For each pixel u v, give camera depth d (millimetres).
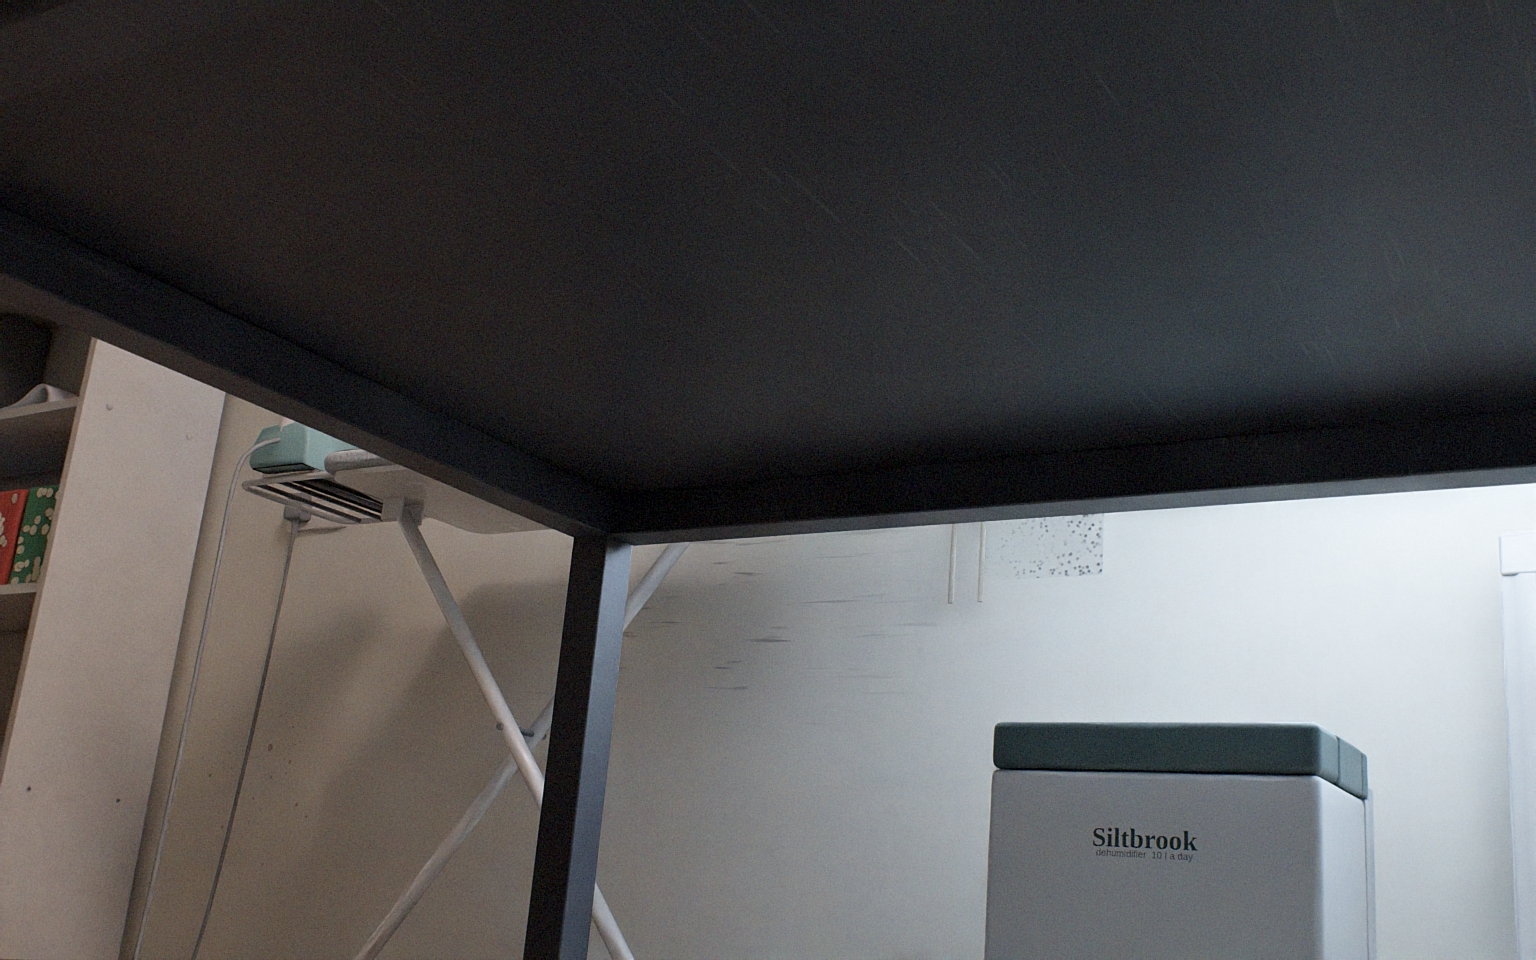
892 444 1362
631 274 1053
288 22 784
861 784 1987
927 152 856
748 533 1529
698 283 1058
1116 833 1354
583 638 1566
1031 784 1410
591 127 861
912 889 1908
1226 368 1123
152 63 835
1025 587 1937
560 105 841
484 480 1430
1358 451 1205
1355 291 980
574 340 1183
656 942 2090
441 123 872
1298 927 1252
